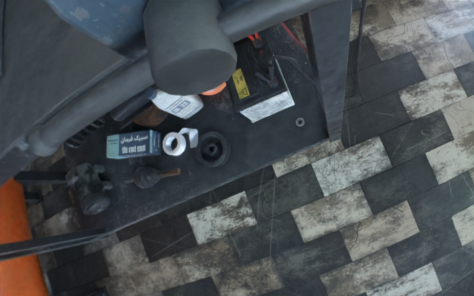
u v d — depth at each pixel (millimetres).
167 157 930
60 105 155
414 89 1071
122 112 833
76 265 1008
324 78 379
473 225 998
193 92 93
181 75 79
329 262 997
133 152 865
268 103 825
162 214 1033
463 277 972
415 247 995
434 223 1004
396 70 1082
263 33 979
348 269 992
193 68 79
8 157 168
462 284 969
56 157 1082
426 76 1076
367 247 1001
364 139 1051
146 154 894
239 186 1041
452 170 1027
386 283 980
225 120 941
